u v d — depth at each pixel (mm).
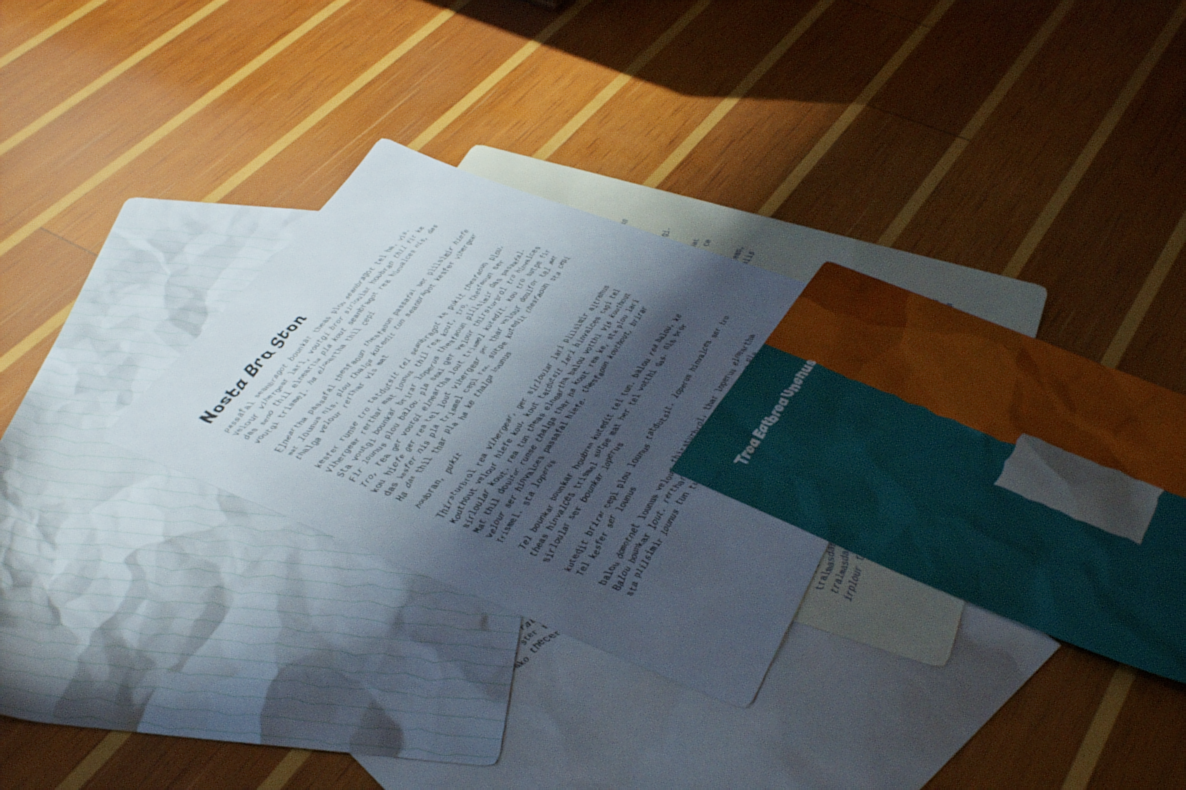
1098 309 659
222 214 700
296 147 736
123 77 777
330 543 567
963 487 587
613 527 572
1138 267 678
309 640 537
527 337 642
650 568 558
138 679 526
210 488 585
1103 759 506
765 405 615
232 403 616
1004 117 755
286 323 649
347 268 673
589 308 655
